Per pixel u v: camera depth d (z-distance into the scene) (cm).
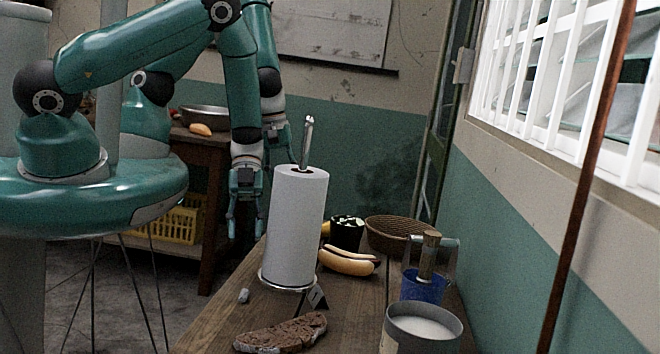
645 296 41.4
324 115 290.0
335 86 286.1
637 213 45.7
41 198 86.4
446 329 82.1
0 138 105.3
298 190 95.6
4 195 85.4
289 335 81.8
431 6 271.8
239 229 300.9
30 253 116.0
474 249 107.7
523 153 84.4
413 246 125.5
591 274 51.6
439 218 168.3
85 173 91.9
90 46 83.9
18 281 113.8
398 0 273.4
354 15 275.7
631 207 46.9
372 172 292.7
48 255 273.0
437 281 97.2
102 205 91.5
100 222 92.1
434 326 82.3
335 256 111.8
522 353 68.0
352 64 280.1
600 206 52.1
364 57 279.2
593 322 49.5
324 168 295.7
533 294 67.5
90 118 245.5
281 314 90.9
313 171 101.6
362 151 291.1
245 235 309.7
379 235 126.7
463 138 146.3
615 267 47.0
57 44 301.9
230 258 304.5
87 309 225.4
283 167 101.0
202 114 256.4
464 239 120.3
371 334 88.5
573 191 59.8
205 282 250.9
